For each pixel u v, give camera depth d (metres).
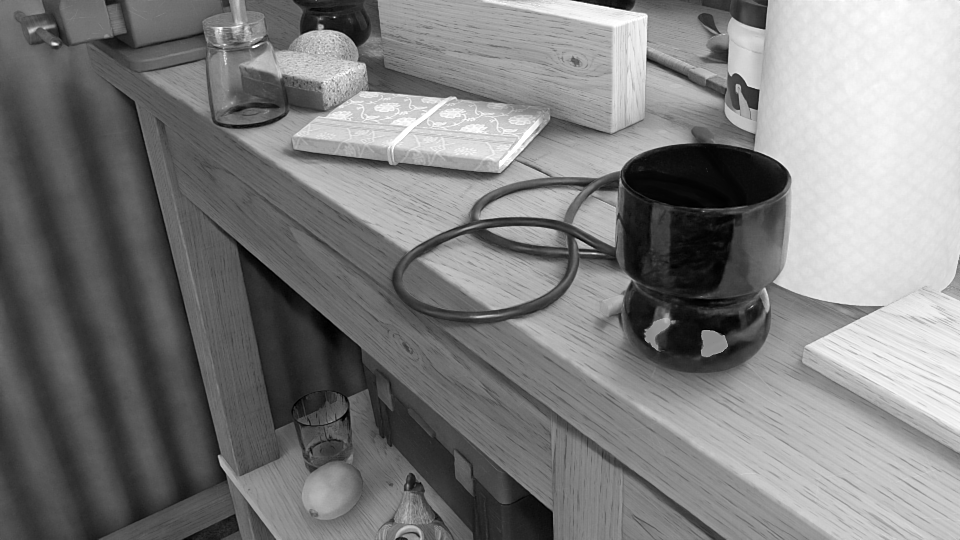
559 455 0.625
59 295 1.349
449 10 0.876
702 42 1.003
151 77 0.995
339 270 0.857
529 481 0.693
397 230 0.658
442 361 0.745
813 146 0.515
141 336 1.459
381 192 0.714
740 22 0.748
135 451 1.533
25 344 1.354
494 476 1.172
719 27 1.048
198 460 1.604
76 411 1.440
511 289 0.580
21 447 1.415
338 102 0.883
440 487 1.355
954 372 0.466
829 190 0.519
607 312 0.541
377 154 0.758
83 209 1.324
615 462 0.573
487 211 0.677
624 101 0.788
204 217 1.243
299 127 0.844
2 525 1.435
